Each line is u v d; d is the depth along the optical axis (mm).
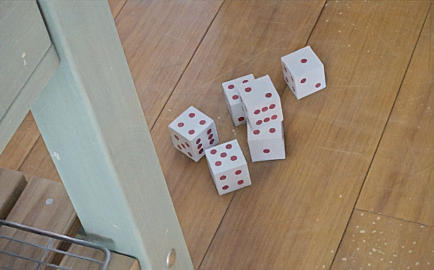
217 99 1617
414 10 1679
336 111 1560
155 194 815
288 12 1724
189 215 1475
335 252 1391
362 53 1633
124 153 748
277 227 1435
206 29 1729
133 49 1726
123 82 723
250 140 1483
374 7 1699
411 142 1496
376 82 1586
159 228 836
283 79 1623
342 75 1608
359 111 1553
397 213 1417
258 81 1488
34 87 628
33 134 1633
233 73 1650
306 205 1452
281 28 1701
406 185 1446
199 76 1658
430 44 1622
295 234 1422
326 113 1561
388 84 1579
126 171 757
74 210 873
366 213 1426
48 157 1595
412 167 1465
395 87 1573
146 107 1631
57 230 861
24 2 594
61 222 866
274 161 1515
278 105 1472
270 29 1704
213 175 1472
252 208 1464
